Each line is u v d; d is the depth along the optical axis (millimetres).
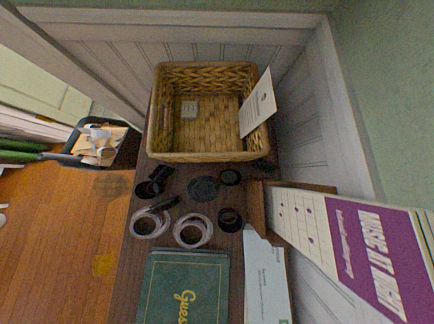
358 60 170
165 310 227
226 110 345
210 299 231
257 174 309
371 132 153
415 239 74
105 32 245
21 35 251
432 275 68
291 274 293
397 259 80
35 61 308
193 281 238
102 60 316
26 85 817
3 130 879
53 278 900
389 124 137
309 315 236
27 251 940
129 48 284
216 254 260
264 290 247
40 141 1135
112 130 706
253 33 242
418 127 118
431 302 68
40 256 933
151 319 224
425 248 72
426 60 114
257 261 259
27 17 220
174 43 271
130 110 538
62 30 243
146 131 335
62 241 958
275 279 251
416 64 120
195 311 227
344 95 173
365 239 95
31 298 871
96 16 216
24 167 1095
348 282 104
